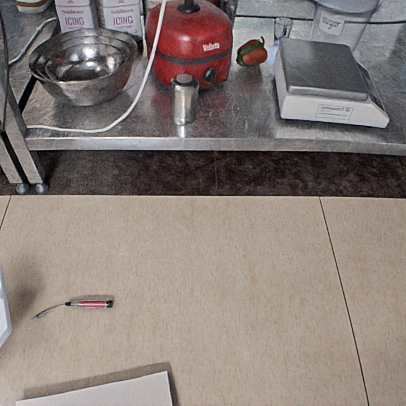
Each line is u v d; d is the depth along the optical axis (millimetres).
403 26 1227
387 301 877
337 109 864
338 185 1076
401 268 927
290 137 885
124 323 841
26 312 852
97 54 965
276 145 900
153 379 752
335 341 824
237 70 1038
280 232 983
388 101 983
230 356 803
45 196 1041
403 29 1217
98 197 1041
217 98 964
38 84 1001
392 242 970
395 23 1256
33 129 894
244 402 753
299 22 1225
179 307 863
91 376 777
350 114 872
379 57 1114
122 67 834
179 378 777
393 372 786
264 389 767
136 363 792
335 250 954
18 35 1166
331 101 848
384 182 1087
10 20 1225
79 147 903
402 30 1213
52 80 830
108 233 975
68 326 835
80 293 880
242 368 789
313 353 809
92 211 1014
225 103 953
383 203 1043
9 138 869
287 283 901
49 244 954
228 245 959
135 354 803
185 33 833
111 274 908
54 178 1078
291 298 879
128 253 942
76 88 826
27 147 898
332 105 856
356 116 875
